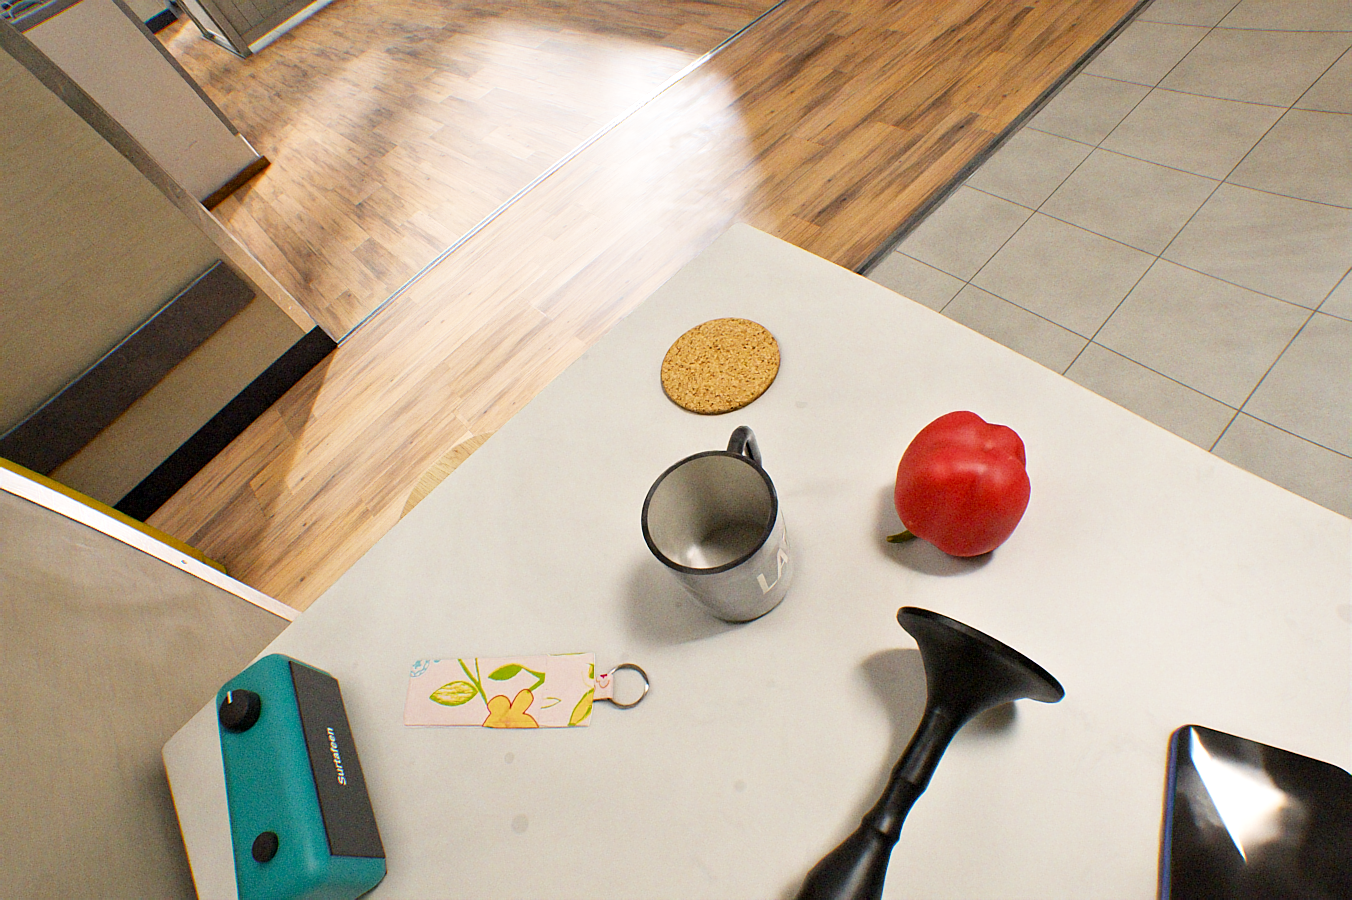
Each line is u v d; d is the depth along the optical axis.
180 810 0.483
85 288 1.507
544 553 0.512
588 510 0.521
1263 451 1.075
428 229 2.245
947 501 0.375
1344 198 1.286
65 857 0.402
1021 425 0.452
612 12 2.826
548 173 2.199
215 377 1.832
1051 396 0.456
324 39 4.020
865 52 2.076
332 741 0.433
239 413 1.934
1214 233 1.334
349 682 0.501
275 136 3.298
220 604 0.814
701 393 0.541
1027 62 1.821
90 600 0.603
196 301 1.676
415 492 0.986
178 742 0.518
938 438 0.386
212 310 1.716
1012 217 1.521
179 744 0.516
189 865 0.467
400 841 0.423
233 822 0.380
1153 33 1.733
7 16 2.603
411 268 2.144
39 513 0.638
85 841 0.419
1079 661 0.364
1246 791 0.302
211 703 0.529
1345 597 0.339
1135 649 0.357
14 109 1.285
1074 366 1.272
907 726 0.375
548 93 2.547
